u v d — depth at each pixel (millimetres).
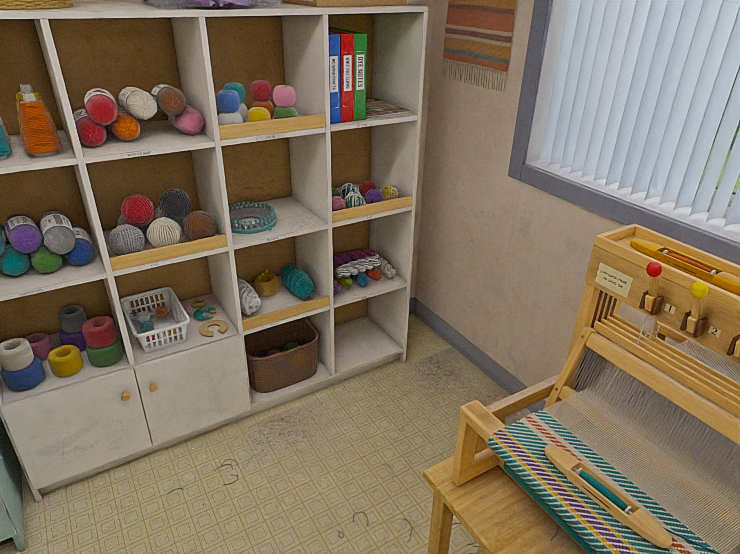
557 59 1911
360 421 2381
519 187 2195
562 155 1990
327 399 2498
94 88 1726
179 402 2118
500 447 1136
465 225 2548
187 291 2332
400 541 1891
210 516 1964
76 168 1749
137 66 1871
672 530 970
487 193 2366
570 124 1946
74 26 1735
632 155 1801
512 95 2111
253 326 2169
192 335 2122
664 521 985
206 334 2116
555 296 2171
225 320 2215
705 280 1085
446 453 2234
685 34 1591
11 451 2048
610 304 1337
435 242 2791
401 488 2081
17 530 1809
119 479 2098
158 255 1840
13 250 1715
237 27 1980
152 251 1823
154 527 1924
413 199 2307
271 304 2325
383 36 2202
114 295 1818
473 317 2668
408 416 2413
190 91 1874
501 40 2077
